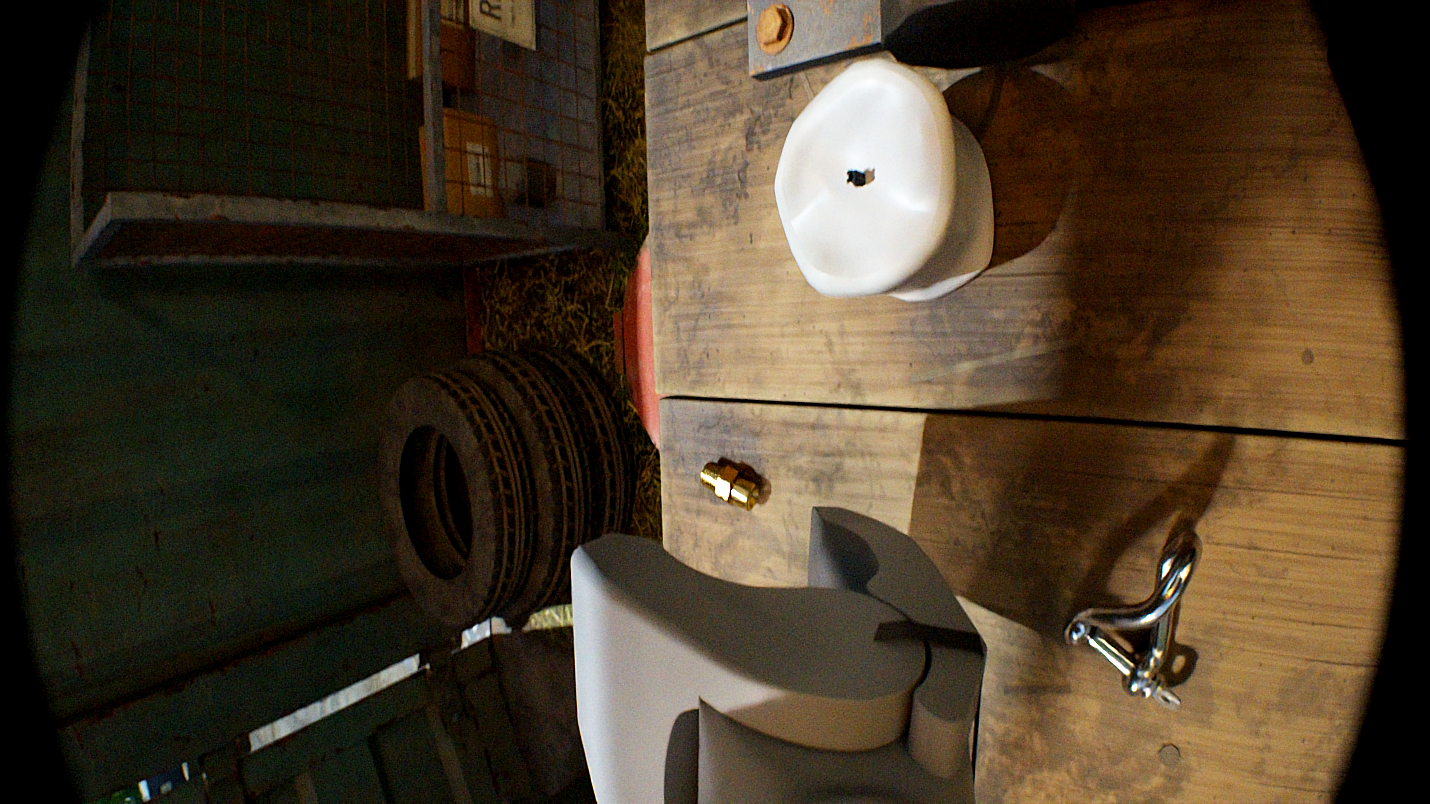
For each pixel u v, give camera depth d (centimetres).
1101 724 25.8
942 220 21.3
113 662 112.9
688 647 14.3
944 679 13.1
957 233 23.2
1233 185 20.9
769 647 14.1
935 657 13.8
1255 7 19.4
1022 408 26.4
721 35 32.7
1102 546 25.1
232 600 133.5
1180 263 22.3
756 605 15.7
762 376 33.7
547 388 141.0
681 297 36.3
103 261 102.6
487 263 179.0
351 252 135.8
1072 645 25.1
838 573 21.1
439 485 158.5
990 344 26.9
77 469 106.3
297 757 148.1
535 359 153.0
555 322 167.4
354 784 157.0
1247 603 22.0
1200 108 21.1
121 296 112.2
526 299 173.5
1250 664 22.1
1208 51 20.7
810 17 28.5
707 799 13.1
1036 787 27.7
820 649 14.1
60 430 105.1
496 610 136.9
